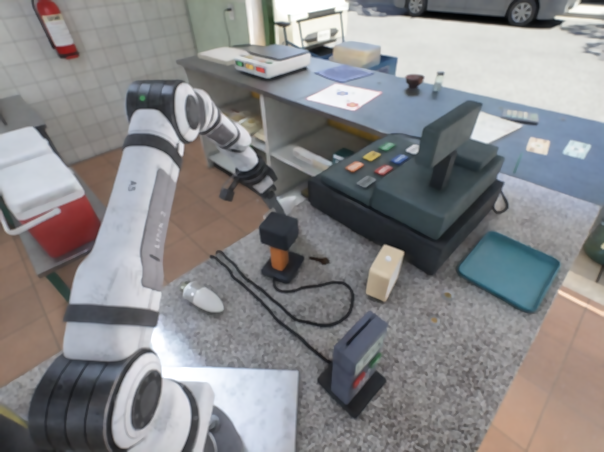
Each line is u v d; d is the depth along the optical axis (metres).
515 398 1.390
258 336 0.655
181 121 0.355
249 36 2.723
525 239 0.838
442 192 0.723
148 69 3.185
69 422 0.243
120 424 0.250
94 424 0.242
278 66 1.916
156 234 0.320
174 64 3.336
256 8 2.646
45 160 1.616
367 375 0.541
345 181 0.850
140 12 2.925
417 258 0.755
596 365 1.484
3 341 1.686
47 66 2.645
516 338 0.632
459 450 0.497
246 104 2.779
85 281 0.271
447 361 0.603
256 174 0.693
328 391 0.559
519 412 1.349
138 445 0.286
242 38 2.800
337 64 2.127
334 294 0.727
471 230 0.843
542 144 1.214
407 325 0.662
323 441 0.512
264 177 0.716
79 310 0.263
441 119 0.617
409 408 0.544
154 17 3.020
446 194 0.716
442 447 0.501
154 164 0.327
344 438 0.515
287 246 0.690
